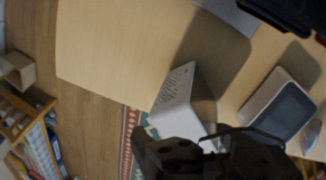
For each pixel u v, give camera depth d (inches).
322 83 7.56
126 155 68.14
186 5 7.82
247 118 8.36
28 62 54.57
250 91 9.07
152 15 8.39
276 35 7.35
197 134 6.30
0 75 60.38
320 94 7.89
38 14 47.29
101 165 77.86
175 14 8.14
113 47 9.65
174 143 3.12
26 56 56.96
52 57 54.07
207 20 7.94
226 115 10.11
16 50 57.32
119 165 73.25
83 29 9.49
